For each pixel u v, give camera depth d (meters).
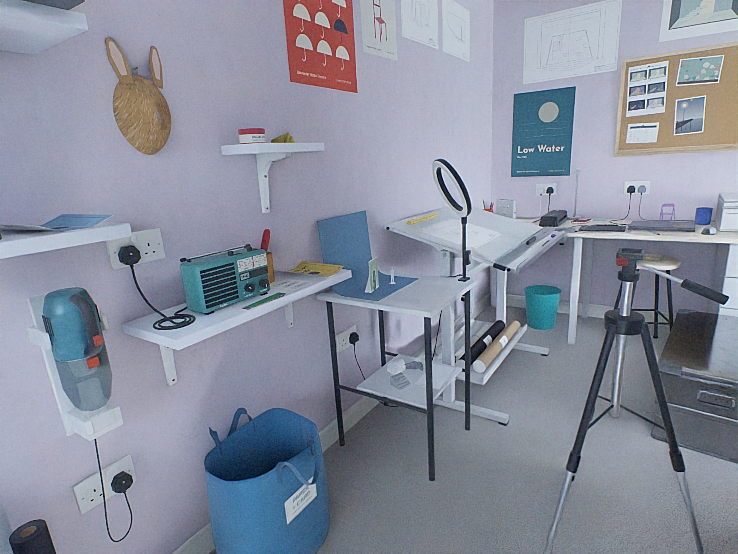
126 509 1.223
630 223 2.682
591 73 2.900
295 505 1.286
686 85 2.642
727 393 1.676
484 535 1.465
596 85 2.904
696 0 2.526
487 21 3.061
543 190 3.228
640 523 1.472
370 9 1.920
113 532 1.198
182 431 1.348
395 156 2.224
